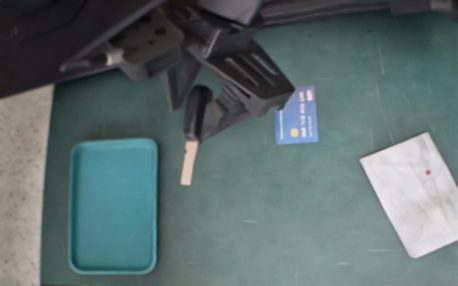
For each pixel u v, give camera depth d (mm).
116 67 682
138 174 719
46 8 668
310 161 724
